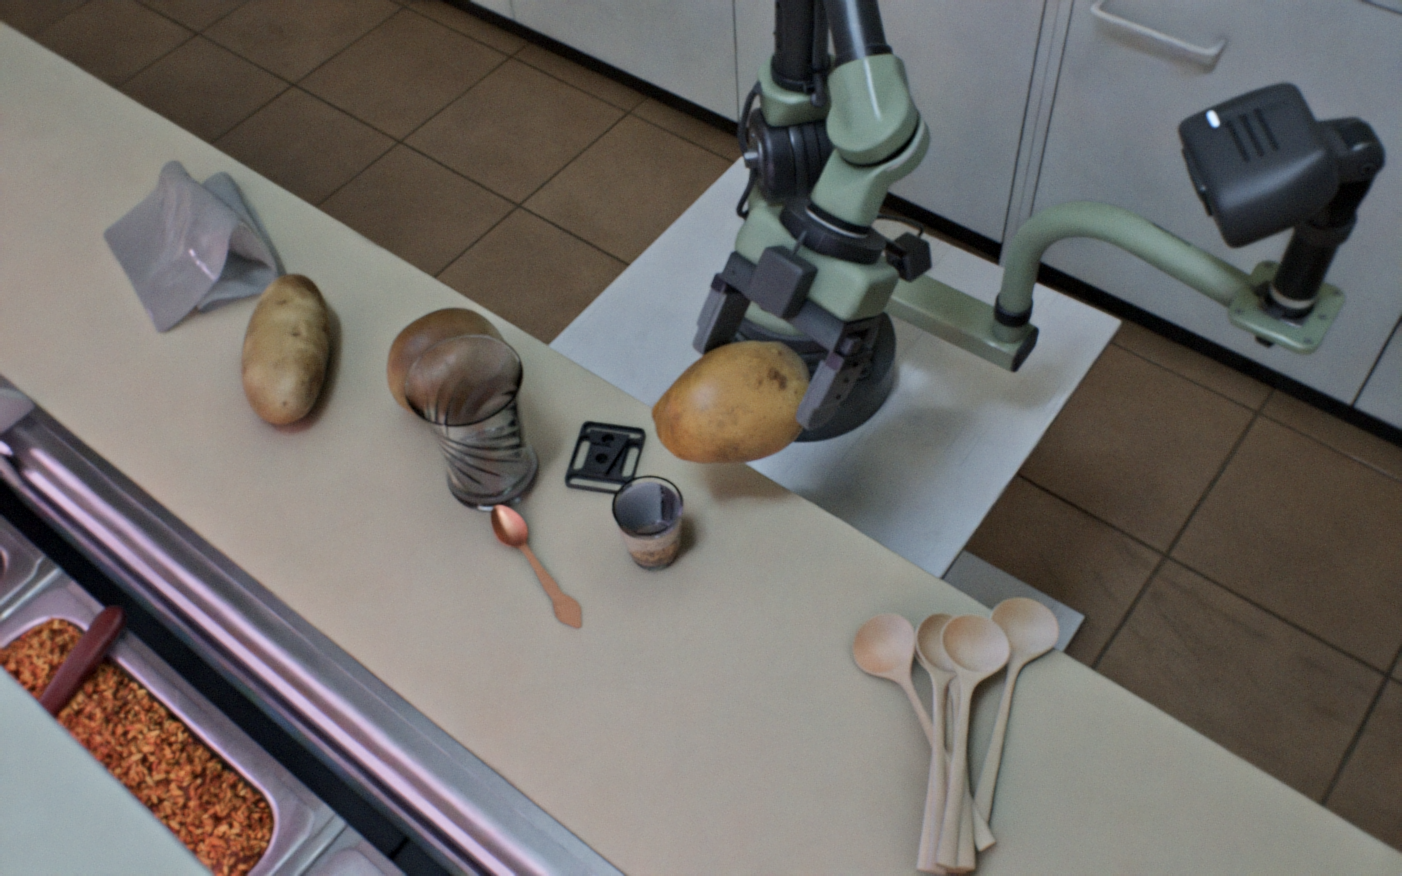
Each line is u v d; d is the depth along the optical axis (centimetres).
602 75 255.9
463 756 83.3
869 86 76.9
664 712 84.4
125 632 100.1
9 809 43.8
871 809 79.6
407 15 272.8
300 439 100.1
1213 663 171.9
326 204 238.2
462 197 237.0
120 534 96.3
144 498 97.5
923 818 79.0
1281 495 187.1
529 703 85.4
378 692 86.4
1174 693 169.7
